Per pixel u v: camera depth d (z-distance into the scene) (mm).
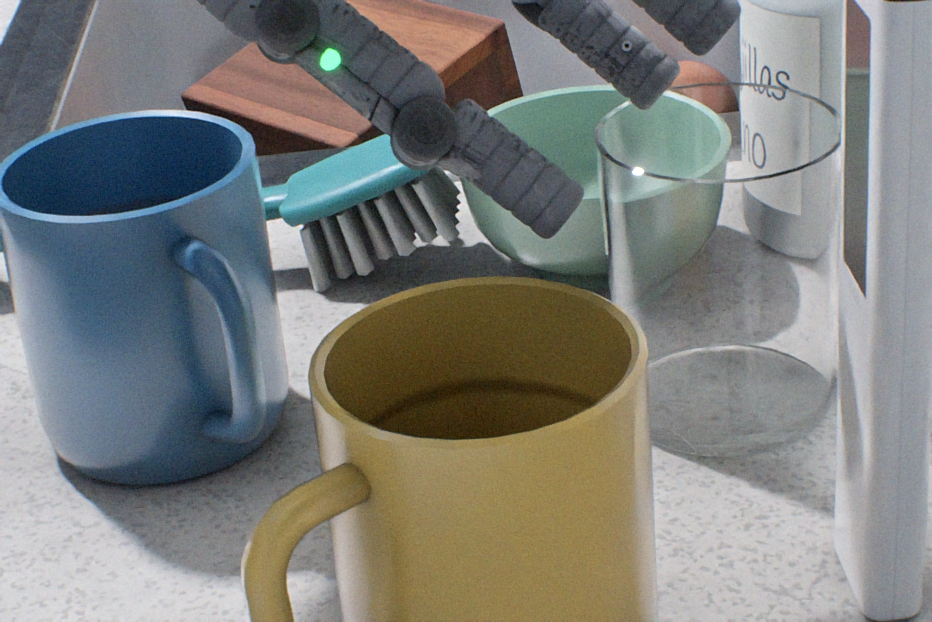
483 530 436
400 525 442
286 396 618
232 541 568
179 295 564
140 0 1163
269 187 710
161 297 562
